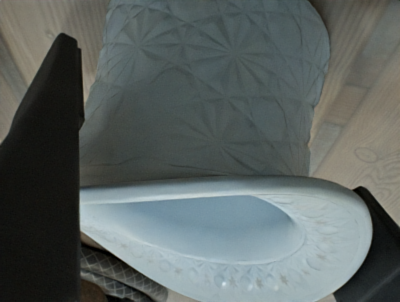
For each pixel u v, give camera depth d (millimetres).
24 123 55
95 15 135
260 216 129
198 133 90
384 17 114
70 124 61
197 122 91
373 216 115
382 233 111
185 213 139
